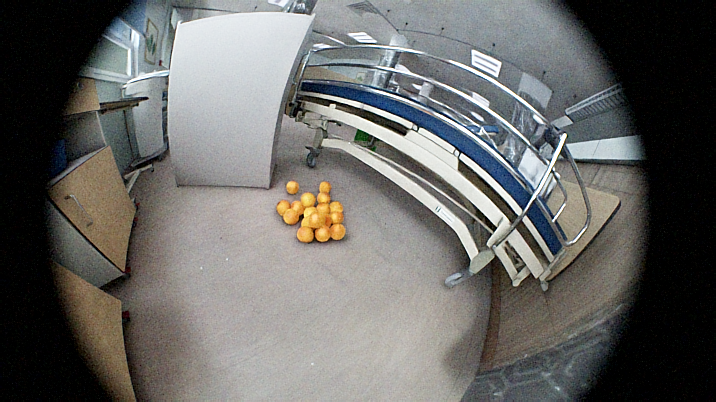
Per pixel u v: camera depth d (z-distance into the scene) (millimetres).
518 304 386
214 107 455
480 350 386
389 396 249
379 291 644
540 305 205
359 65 547
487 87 1568
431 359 390
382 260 788
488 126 1341
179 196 578
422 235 1056
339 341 430
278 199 887
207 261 452
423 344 457
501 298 601
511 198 378
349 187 1226
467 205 1129
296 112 1006
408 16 762
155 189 478
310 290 562
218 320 312
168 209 475
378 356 403
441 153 563
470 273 636
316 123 1039
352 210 1023
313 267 646
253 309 416
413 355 412
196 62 201
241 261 536
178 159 510
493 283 833
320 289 579
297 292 537
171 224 439
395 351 426
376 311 564
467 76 1763
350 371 337
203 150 580
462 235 652
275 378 241
